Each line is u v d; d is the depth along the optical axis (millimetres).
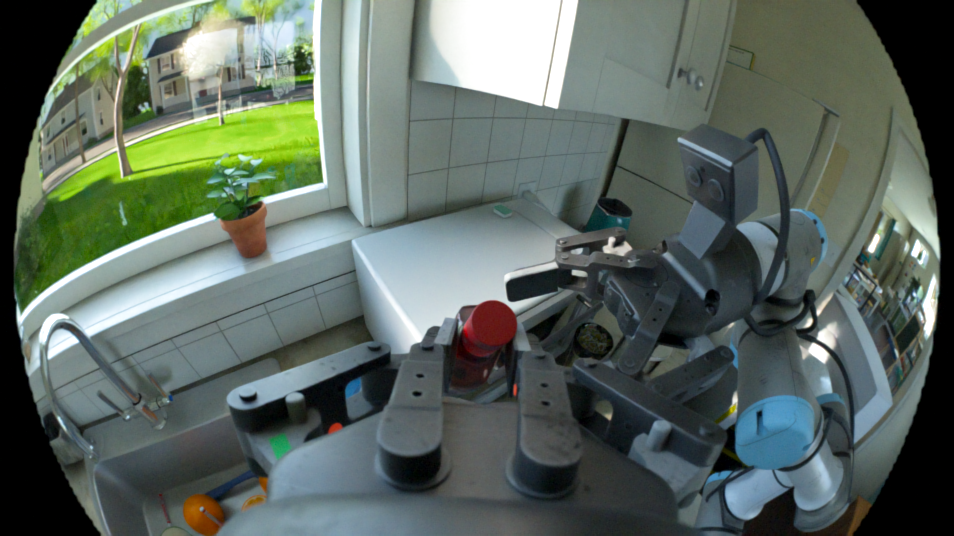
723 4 410
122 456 247
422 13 371
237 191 379
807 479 110
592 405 96
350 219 590
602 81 292
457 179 656
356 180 534
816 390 615
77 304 249
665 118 459
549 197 928
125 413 279
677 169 863
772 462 117
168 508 310
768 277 130
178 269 396
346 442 54
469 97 552
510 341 131
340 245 527
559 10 222
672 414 66
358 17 347
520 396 75
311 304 577
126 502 214
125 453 254
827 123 408
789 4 549
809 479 108
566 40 233
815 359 739
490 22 288
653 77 372
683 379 118
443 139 574
